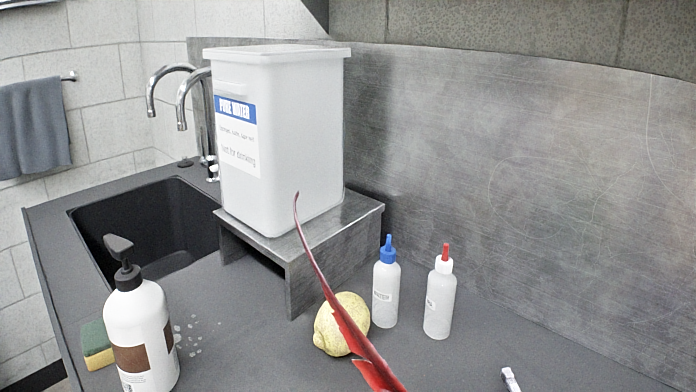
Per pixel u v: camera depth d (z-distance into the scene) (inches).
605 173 18.57
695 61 14.74
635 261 18.31
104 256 40.17
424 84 25.07
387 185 29.37
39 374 57.30
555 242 21.29
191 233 45.44
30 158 48.92
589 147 18.87
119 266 41.74
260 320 23.40
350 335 13.93
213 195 40.40
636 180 17.54
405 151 27.42
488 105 22.35
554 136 20.06
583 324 21.03
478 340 22.06
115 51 58.28
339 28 29.82
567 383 18.94
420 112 25.79
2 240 49.80
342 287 26.51
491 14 21.42
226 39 40.74
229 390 18.71
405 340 22.09
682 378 17.26
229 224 25.84
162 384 17.79
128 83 61.18
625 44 16.94
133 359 16.56
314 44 31.44
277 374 19.75
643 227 17.72
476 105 22.88
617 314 19.50
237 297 25.34
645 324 18.46
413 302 25.17
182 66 37.90
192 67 38.83
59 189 55.68
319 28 31.34
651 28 15.91
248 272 27.94
